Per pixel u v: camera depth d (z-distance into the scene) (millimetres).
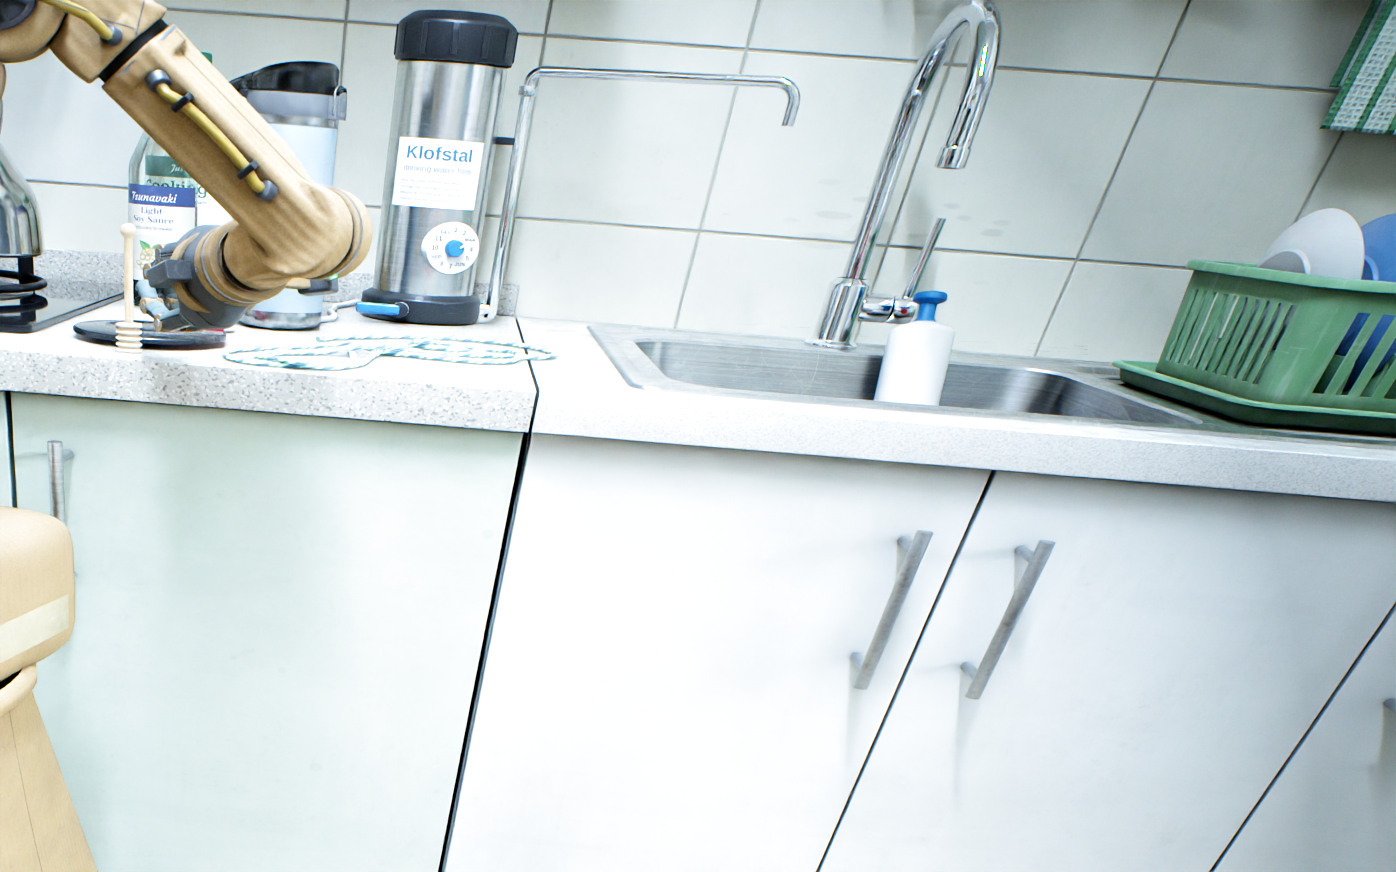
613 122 1363
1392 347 1107
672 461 1035
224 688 1202
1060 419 1021
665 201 1406
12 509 904
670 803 1245
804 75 1322
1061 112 1324
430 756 1231
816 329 1383
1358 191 1347
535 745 1216
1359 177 1339
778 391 1383
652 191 1401
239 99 730
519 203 1419
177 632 1169
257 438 1049
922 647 1120
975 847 1248
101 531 1112
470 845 1297
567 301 1479
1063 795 1203
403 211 1288
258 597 1140
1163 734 1154
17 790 945
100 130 1407
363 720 1212
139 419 1047
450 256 1301
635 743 1206
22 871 976
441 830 1286
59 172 1437
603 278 1460
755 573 1090
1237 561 1049
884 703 1158
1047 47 1291
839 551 1071
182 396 1014
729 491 1047
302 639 1163
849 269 1341
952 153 1111
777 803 1235
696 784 1229
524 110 1255
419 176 1263
